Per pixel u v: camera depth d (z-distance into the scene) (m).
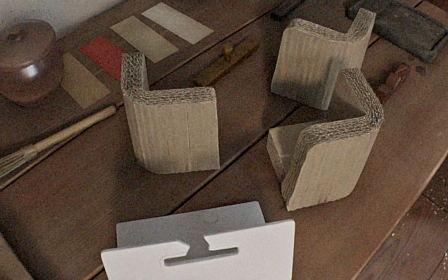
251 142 0.547
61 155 0.524
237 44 0.664
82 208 0.479
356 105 0.445
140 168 0.516
